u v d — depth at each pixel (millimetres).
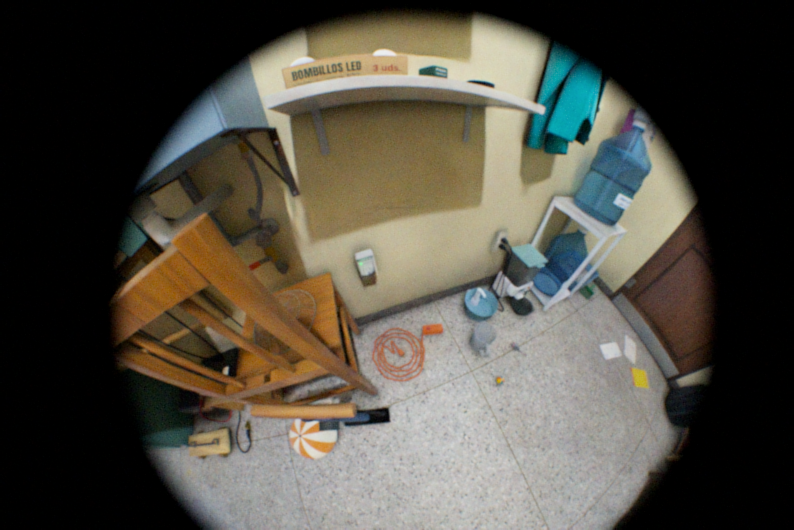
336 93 152
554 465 553
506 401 756
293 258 534
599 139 447
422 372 856
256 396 416
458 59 215
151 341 124
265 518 403
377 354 911
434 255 793
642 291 798
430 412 748
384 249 667
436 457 635
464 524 456
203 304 420
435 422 722
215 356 547
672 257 530
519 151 477
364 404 768
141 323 90
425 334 955
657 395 609
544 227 844
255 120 150
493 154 473
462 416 732
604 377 757
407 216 586
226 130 98
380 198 499
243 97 106
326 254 581
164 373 163
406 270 805
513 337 947
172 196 197
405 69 158
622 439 536
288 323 227
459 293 1130
